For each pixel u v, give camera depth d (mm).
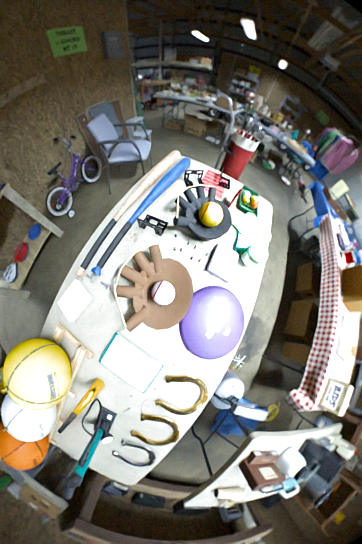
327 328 488
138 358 357
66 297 372
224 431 759
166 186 489
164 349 382
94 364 350
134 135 1495
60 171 1065
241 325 392
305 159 1097
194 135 1960
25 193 801
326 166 982
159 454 261
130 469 219
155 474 594
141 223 438
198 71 2052
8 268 796
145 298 385
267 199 1589
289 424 773
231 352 388
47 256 1163
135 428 295
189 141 1856
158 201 512
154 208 502
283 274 1288
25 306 997
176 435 287
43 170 854
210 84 2471
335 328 428
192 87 1180
